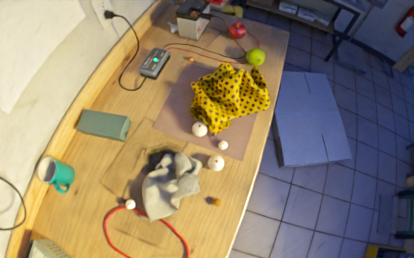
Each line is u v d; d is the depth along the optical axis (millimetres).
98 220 475
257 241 1220
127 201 481
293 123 1470
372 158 1446
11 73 233
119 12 593
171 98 631
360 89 1756
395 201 1229
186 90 644
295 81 1636
